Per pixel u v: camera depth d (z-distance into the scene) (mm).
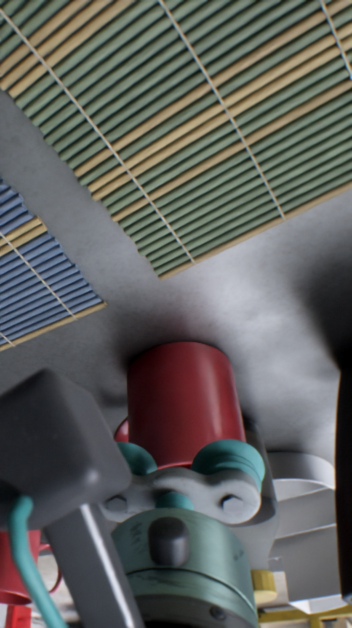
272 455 432
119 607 94
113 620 95
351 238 254
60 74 213
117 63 205
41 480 82
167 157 238
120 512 205
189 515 151
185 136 226
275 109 207
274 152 223
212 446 208
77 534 93
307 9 172
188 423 296
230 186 241
